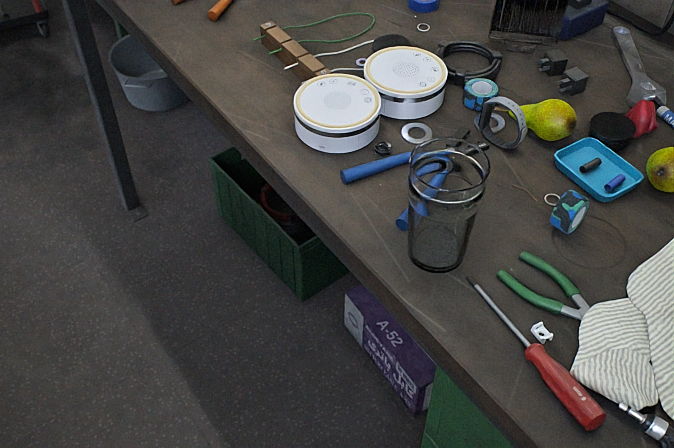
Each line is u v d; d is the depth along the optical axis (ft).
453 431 3.345
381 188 3.207
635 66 3.751
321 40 3.960
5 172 7.350
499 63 3.727
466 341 2.681
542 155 3.352
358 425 5.531
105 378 5.795
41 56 8.662
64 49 8.759
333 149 3.331
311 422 5.546
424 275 2.885
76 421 5.550
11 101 8.100
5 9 8.783
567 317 2.754
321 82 3.457
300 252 5.802
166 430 5.501
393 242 2.999
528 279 2.873
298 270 5.998
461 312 2.767
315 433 5.487
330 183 3.227
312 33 4.004
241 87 3.683
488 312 2.767
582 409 2.408
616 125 3.359
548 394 2.538
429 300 2.804
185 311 6.225
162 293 6.351
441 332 2.706
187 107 8.046
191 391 5.718
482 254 2.958
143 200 7.098
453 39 3.969
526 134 3.284
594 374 2.508
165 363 5.886
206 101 3.654
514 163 3.316
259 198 6.932
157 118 7.919
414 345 5.500
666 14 4.035
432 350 2.762
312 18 4.102
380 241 3.002
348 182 3.205
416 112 3.475
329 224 3.068
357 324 5.861
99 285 6.408
